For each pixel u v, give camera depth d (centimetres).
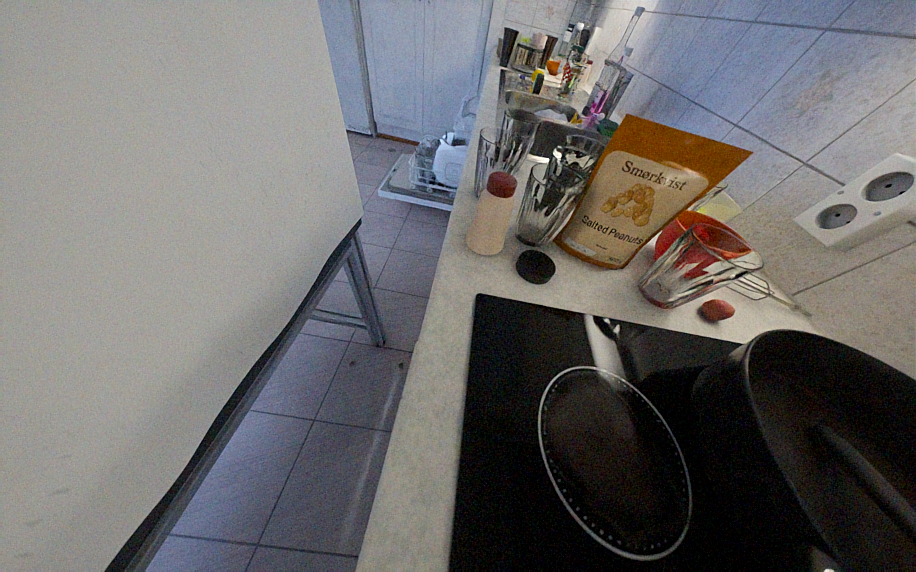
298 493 78.9
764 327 35.8
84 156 15.4
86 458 18.5
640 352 28.7
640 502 19.5
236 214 26.3
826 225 37.5
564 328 29.0
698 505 20.1
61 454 17.2
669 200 29.1
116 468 20.5
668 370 27.8
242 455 82.3
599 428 22.5
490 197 29.4
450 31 180.8
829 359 26.2
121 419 20.3
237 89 24.2
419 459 19.2
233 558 68.6
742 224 50.4
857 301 34.4
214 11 21.0
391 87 212.5
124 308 19.2
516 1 161.4
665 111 77.9
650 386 26.1
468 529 16.9
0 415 14.5
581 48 102.6
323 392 98.1
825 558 14.1
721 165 25.6
